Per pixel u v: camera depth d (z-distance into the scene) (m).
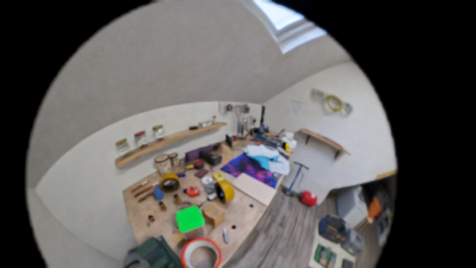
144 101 0.352
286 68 0.417
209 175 0.566
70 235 0.206
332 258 0.489
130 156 0.398
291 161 1.352
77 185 0.267
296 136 1.124
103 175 0.385
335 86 0.335
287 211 1.229
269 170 0.577
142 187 0.515
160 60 0.194
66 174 0.199
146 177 0.584
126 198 0.452
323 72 0.342
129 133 0.417
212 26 0.104
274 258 0.807
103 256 0.425
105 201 0.429
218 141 0.948
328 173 0.940
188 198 0.449
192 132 0.594
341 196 0.982
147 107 0.403
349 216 0.619
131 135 0.430
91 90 0.114
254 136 1.077
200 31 0.121
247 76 0.489
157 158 0.552
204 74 0.370
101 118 0.249
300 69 0.410
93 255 0.324
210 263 0.250
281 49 0.234
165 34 0.096
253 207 0.395
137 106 0.352
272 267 0.738
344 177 0.733
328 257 0.546
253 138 0.986
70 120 0.113
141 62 0.161
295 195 1.403
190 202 0.431
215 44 0.197
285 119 1.120
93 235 0.380
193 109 0.620
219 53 0.253
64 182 0.193
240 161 0.661
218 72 0.387
